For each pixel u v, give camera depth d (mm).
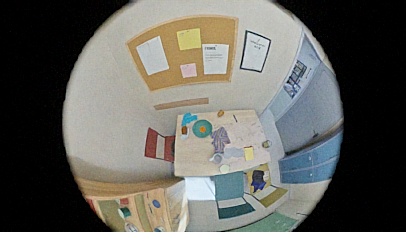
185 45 379
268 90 753
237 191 737
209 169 698
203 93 818
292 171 671
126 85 509
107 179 182
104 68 188
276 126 1576
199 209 901
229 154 752
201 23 240
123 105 503
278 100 1488
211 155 768
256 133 839
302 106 705
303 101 653
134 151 600
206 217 787
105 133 292
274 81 620
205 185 1165
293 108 957
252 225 411
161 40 306
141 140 745
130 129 594
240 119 950
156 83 621
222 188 787
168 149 1095
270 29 160
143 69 464
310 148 433
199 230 575
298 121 852
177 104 905
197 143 840
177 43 356
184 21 215
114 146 365
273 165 1156
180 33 292
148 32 215
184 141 858
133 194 237
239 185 779
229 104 993
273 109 1748
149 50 343
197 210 888
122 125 491
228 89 781
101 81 205
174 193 648
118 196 126
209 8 134
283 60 362
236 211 418
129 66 394
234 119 956
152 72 515
